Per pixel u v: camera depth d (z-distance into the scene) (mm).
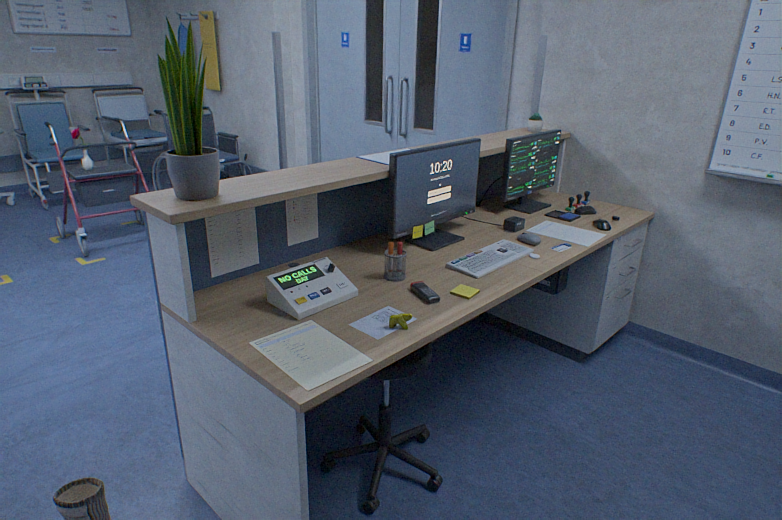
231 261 1901
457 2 3477
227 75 5146
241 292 1829
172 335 1748
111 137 5697
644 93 2715
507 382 2664
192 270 1801
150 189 5833
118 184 4162
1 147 5329
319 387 1340
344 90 4418
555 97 3042
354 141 4493
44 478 2030
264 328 1606
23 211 5016
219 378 1571
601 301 2654
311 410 2423
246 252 1936
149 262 3965
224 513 1838
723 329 2744
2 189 5427
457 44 3557
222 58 5129
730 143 2502
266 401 1395
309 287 1744
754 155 2450
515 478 2078
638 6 2634
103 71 5786
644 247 2912
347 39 4242
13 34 5156
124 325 3101
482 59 3456
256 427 1479
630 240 2699
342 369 1411
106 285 3587
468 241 2350
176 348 1753
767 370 2651
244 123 5156
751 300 2622
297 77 4662
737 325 2694
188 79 1565
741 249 2595
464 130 3694
